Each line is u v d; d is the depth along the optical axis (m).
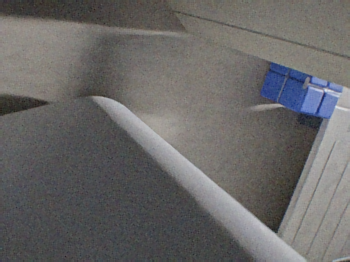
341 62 0.128
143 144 0.148
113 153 0.141
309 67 0.149
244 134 0.287
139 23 0.212
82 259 0.094
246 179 0.308
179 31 0.226
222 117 0.269
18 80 0.190
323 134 0.282
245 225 0.107
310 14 0.120
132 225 0.105
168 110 0.244
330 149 0.293
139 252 0.095
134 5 0.206
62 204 0.115
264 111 0.289
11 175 0.131
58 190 0.121
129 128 0.162
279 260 0.093
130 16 0.207
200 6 0.184
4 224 0.107
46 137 0.156
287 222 0.302
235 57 0.255
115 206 0.113
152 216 0.108
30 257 0.095
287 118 0.305
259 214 0.335
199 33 0.215
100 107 0.183
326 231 0.341
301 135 0.323
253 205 0.326
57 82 0.201
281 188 0.337
